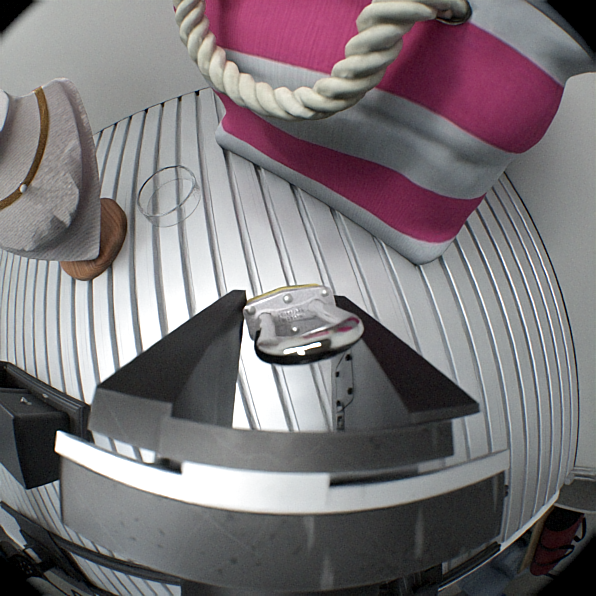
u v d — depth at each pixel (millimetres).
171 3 181
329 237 292
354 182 227
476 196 174
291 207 303
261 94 136
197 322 85
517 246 291
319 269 294
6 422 120
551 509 385
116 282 281
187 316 269
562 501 285
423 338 259
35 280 290
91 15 119
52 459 164
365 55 81
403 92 113
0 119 71
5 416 122
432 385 53
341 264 283
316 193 289
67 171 170
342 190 251
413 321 265
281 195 308
